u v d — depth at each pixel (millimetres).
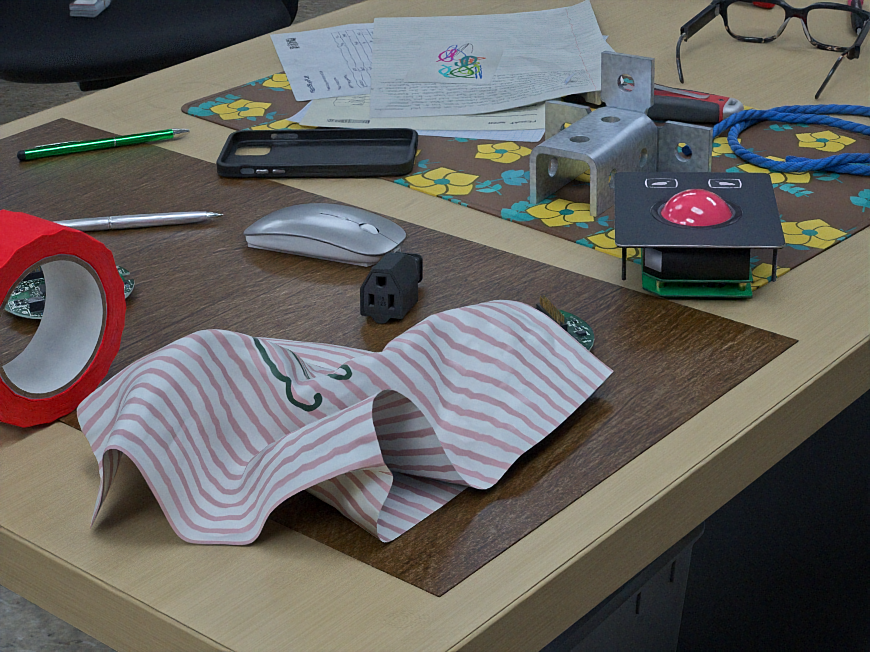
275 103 1481
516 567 852
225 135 1419
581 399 969
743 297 1106
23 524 900
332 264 1179
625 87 1424
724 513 1891
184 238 1227
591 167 1222
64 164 1368
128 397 874
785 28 1636
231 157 1363
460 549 865
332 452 842
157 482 860
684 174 1189
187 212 1247
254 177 1327
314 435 857
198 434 903
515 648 834
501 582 841
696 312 1096
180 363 895
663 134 1291
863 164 1313
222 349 923
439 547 867
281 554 868
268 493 866
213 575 853
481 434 939
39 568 884
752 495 1922
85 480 938
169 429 876
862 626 1701
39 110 3847
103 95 1521
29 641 2088
